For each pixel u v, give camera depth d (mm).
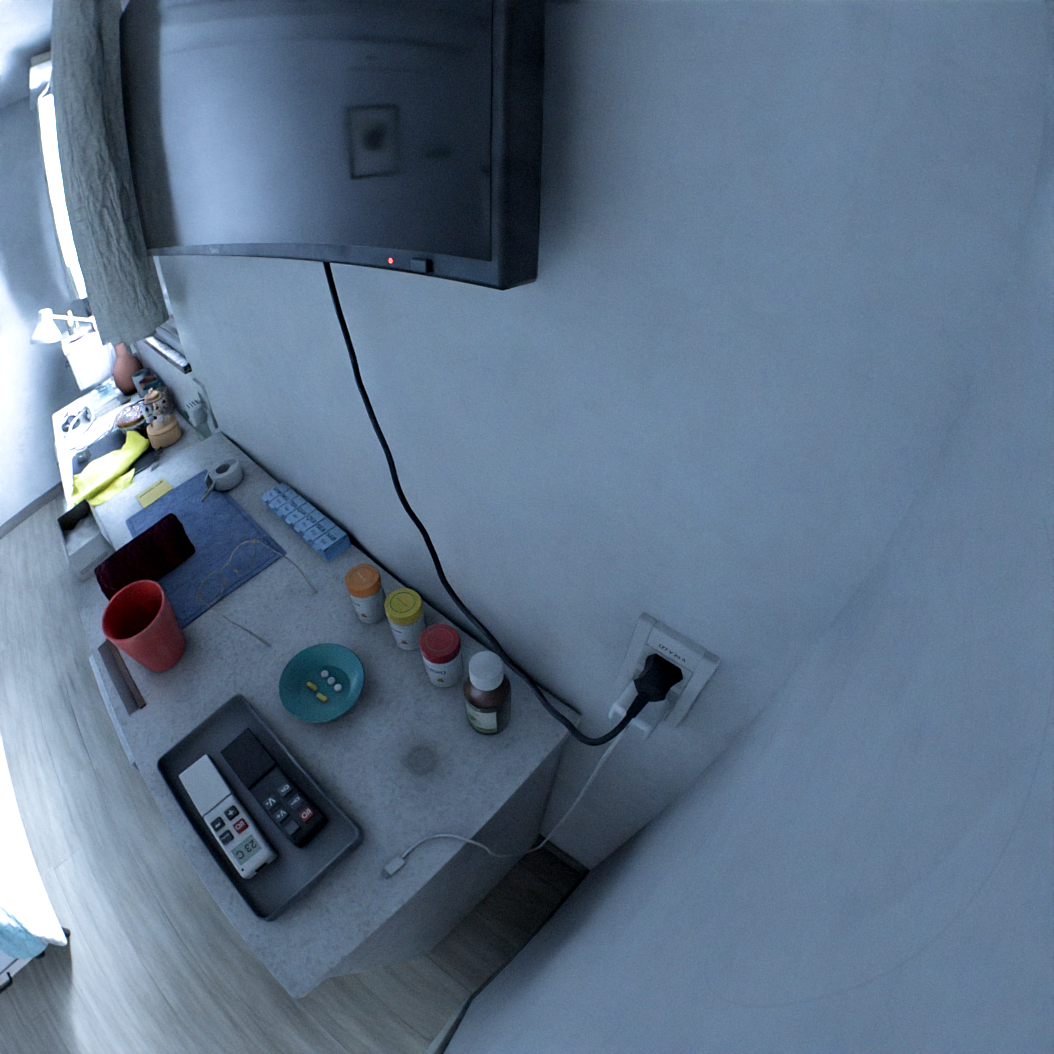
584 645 472
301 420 636
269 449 808
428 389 410
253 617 624
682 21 124
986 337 128
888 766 92
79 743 1186
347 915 368
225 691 538
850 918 62
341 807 451
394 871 401
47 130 785
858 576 238
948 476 147
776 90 126
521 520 427
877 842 73
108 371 1570
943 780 63
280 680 533
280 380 615
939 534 136
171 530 644
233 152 286
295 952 331
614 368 280
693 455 277
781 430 230
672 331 241
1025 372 87
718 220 187
